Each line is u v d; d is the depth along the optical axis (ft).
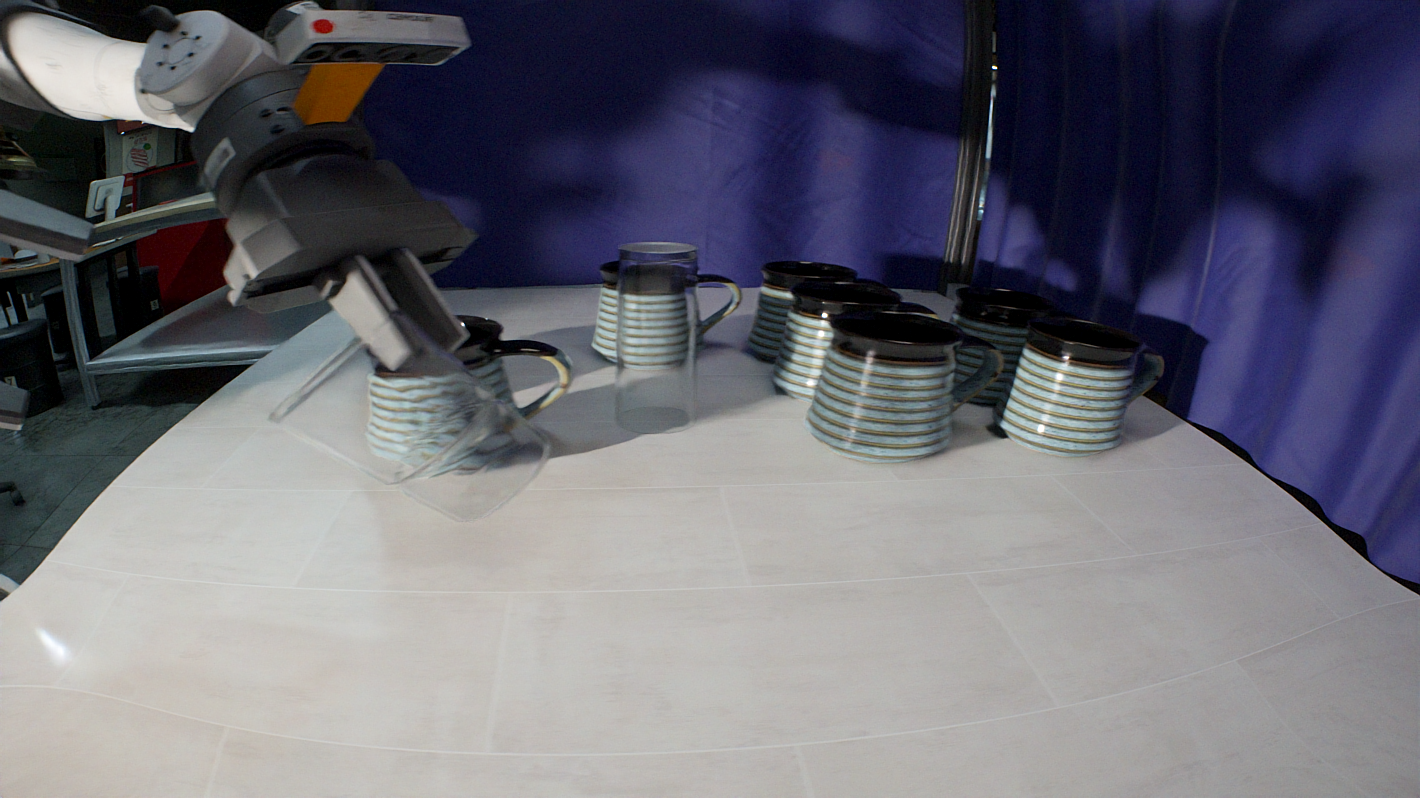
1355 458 1.189
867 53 2.707
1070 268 2.468
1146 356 1.634
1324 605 0.956
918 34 2.673
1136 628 0.983
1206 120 1.559
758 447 1.612
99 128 15.136
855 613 1.048
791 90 2.807
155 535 1.131
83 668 0.730
